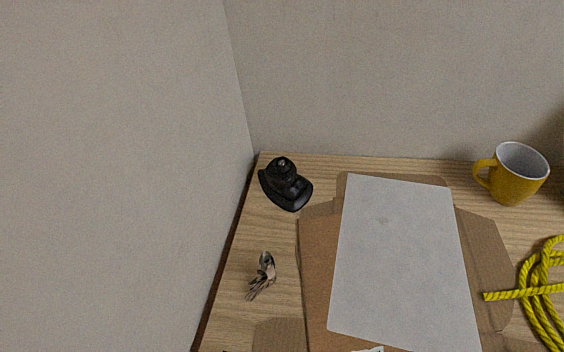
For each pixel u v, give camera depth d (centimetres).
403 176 64.9
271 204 60.4
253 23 54.3
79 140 24.3
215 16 49.8
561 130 61.6
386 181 63.9
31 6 20.3
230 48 56.9
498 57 53.8
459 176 64.8
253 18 53.7
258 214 58.6
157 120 34.7
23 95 19.9
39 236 21.2
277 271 50.0
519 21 49.8
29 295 20.6
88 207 25.3
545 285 46.5
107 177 27.3
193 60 42.8
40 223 21.3
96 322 26.5
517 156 59.6
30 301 20.7
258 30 55.0
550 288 45.5
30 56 20.3
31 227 20.6
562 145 63.8
